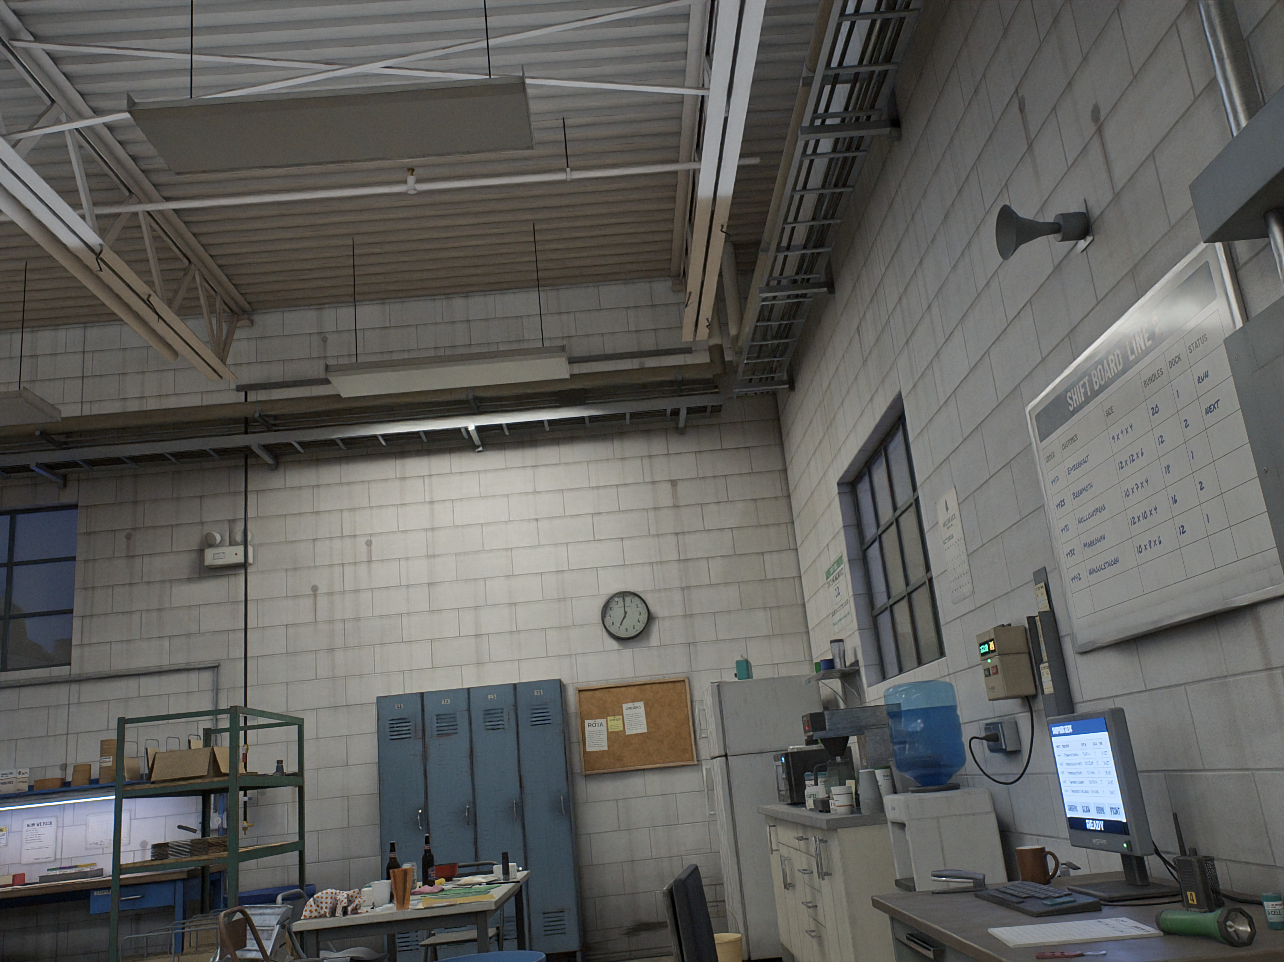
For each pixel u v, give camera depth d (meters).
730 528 7.993
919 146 4.322
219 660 7.687
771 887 6.626
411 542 7.931
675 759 7.535
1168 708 2.755
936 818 3.889
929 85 4.141
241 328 8.357
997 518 3.826
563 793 7.022
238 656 7.696
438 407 8.130
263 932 4.930
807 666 7.733
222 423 8.152
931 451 4.517
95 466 7.913
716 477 8.096
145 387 8.219
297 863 7.336
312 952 4.116
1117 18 2.705
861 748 4.942
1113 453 2.886
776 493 8.069
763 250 6.074
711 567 7.914
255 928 4.622
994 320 3.687
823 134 4.545
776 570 7.915
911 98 4.371
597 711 7.614
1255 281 2.242
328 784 7.474
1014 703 3.827
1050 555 3.397
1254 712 2.385
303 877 6.675
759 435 8.188
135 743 7.529
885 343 5.073
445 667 7.695
